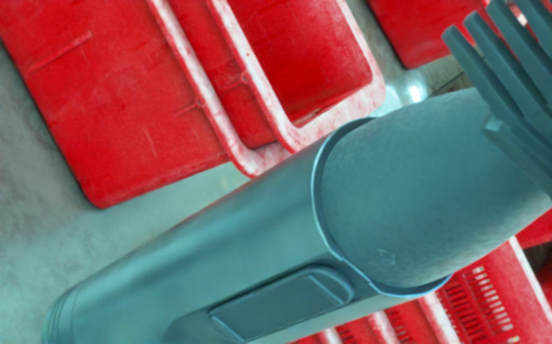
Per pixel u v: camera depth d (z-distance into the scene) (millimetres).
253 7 2069
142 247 220
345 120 1849
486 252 156
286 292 174
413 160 149
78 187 1907
